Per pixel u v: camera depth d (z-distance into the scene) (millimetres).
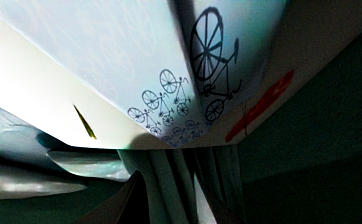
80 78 101
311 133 223
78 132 170
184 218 320
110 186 835
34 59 109
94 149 433
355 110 190
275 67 160
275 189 304
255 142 314
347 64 192
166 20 86
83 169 419
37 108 140
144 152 263
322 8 135
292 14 126
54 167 535
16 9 81
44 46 89
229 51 116
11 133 354
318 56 179
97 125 161
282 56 152
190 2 91
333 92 201
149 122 147
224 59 120
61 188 585
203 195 73
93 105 137
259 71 141
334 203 226
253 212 406
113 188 843
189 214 371
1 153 432
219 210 63
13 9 81
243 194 422
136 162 242
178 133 188
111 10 82
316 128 217
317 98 212
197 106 144
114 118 153
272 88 182
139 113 133
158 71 106
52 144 394
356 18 162
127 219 55
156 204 273
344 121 197
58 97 130
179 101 135
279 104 237
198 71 122
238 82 143
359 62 186
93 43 90
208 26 101
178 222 325
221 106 168
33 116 148
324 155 217
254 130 308
